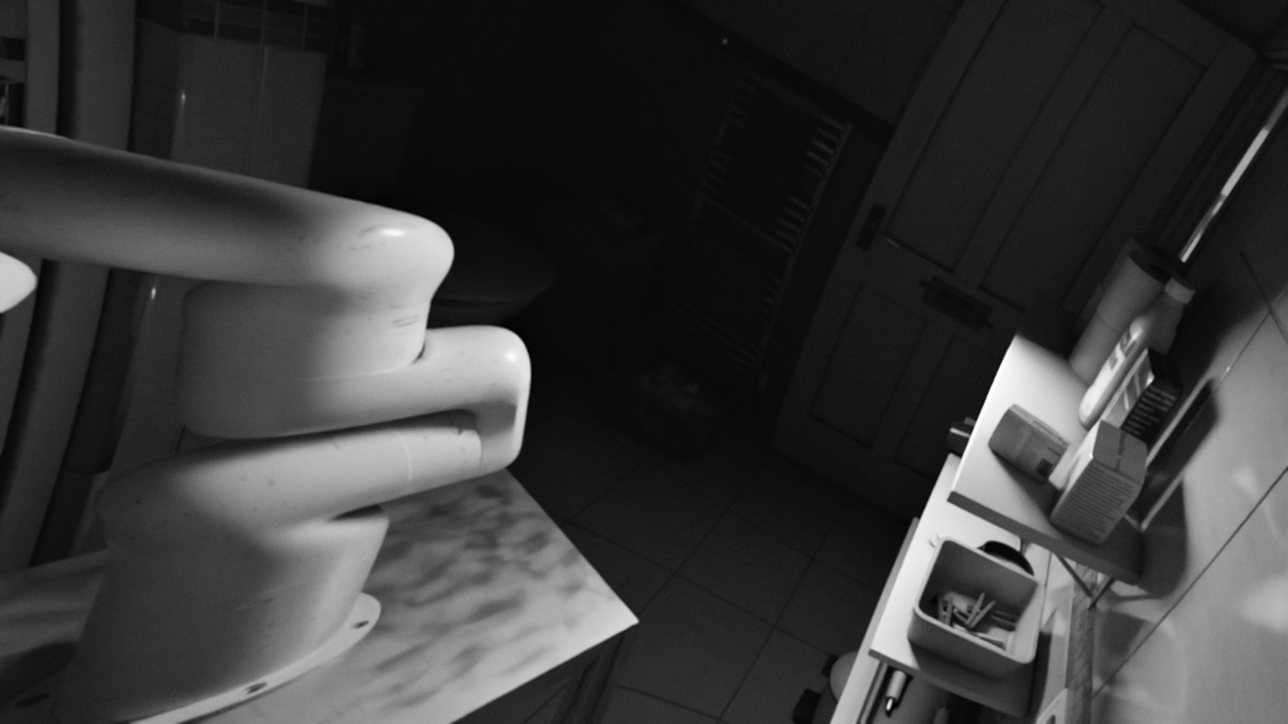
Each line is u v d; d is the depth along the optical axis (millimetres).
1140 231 2091
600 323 1797
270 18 788
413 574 691
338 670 618
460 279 1379
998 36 1857
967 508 649
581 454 1612
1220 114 2040
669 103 1898
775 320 2117
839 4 1878
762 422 2276
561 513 1448
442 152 1707
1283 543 494
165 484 488
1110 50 1900
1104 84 1944
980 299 2102
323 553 556
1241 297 899
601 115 1876
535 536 778
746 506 1900
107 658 534
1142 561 718
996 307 2118
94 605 524
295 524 527
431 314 1354
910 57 1963
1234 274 983
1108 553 698
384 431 556
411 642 648
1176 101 1986
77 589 614
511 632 687
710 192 2015
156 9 744
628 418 1755
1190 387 892
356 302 480
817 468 2238
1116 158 2022
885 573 2069
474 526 752
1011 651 833
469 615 682
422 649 647
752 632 1535
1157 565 677
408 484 565
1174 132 2002
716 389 2053
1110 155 2017
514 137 1866
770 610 1637
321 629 605
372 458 543
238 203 418
